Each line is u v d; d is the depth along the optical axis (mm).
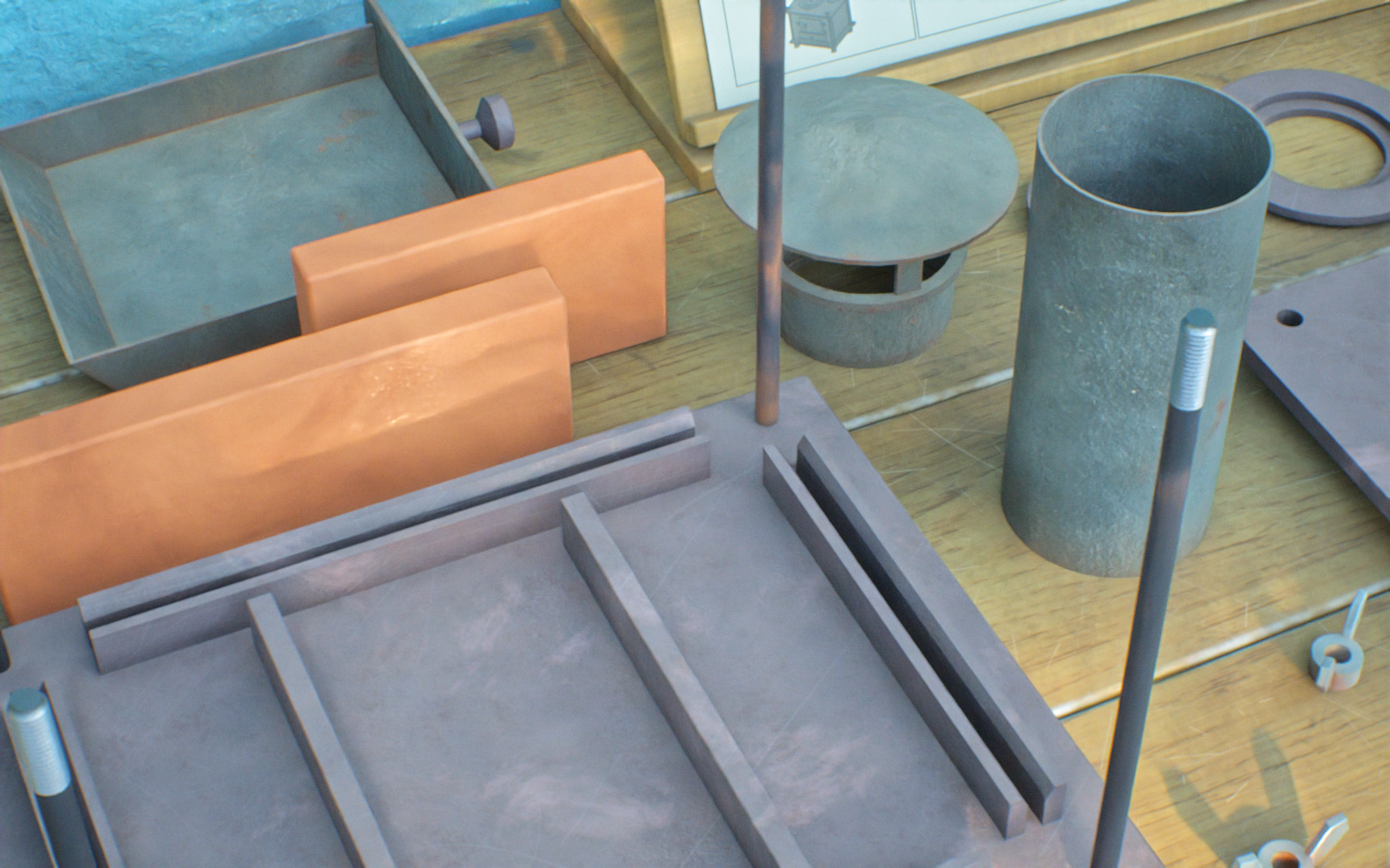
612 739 708
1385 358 862
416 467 823
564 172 853
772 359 784
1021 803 673
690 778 698
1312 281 893
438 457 824
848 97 879
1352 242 942
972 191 848
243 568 740
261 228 942
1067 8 1005
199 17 1010
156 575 733
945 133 864
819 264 930
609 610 735
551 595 749
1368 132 990
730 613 744
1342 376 855
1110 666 784
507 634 738
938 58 977
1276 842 723
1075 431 775
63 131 965
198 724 712
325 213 948
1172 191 788
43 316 910
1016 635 794
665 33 943
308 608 745
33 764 457
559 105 1005
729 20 948
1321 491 842
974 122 879
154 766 700
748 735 710
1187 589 809
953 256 880
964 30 989
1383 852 729
